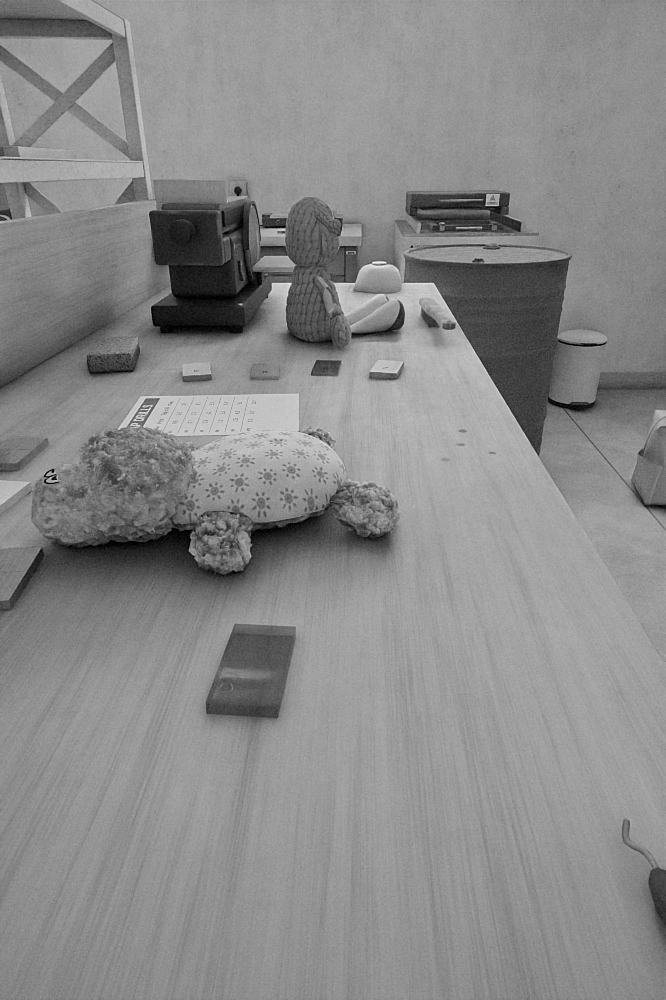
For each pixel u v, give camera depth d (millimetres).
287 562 500
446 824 301
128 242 1381
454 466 659
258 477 508
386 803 311
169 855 289
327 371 972
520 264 2115
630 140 3284
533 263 2125
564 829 299
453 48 3140
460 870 282
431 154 3339
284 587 470
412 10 3082
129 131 1550
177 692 377
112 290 1294
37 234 999
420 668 393
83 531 492
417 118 3271
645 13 3060
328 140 3328
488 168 3358
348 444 714
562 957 252
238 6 3101
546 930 261
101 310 1241
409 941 257
